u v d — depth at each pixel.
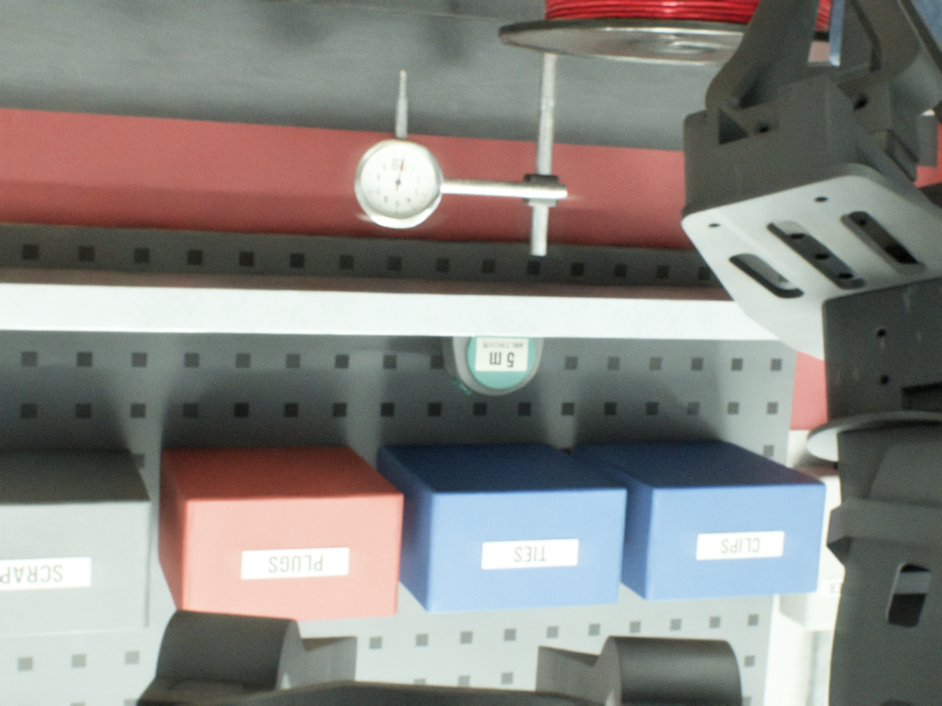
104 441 0.998
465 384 1.005
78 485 0.887
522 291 1.003
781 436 1.180
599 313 0.985
